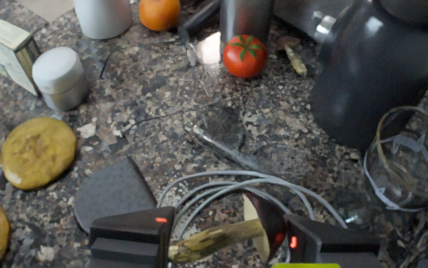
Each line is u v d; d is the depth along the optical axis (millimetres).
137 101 429
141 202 331
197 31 506
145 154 387
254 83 449
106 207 327
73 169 374
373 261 113
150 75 454
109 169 351
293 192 345
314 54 483
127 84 445
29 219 338
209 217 347
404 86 292
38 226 334
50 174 359
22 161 364
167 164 380
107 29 480
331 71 345
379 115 328
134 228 120
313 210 351
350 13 306
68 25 519
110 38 498
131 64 466
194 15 489
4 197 350
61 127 393
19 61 375
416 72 282
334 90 348
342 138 376
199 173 369
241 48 426
